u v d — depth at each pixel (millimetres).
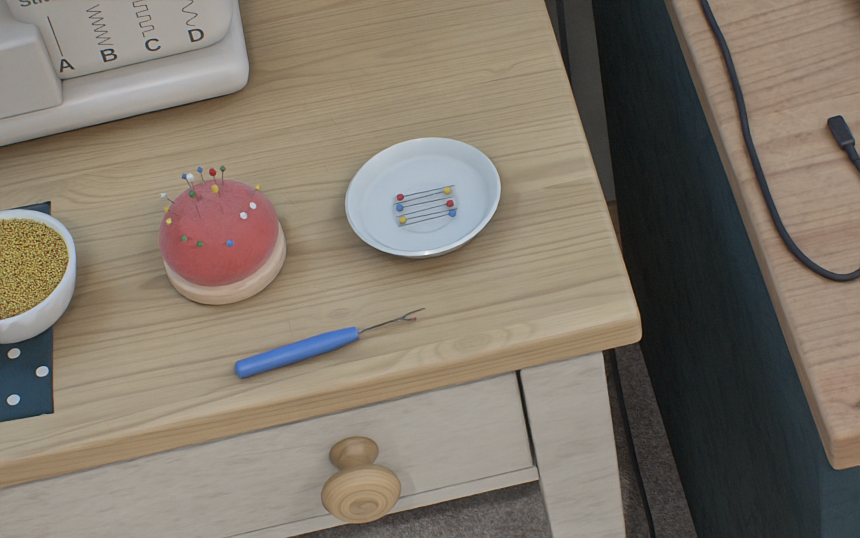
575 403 1219
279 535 1269
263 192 1234
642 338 2019
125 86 1263
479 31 1291
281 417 1151
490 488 1270
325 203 1222
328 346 1149
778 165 1192
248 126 1268
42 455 1142
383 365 1144
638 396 2029
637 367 2050
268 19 1323
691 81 1318
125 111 1270
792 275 1143
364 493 1192
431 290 1171
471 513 1974
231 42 1273
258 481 1228
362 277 1184
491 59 1275
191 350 1169
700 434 1710
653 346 1931
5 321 1153
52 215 1246
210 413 1142
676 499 1952
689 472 1864
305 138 1256
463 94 1260
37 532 1228
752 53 1248
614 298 1150
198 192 1183
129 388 1158
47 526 1225
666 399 1921
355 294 1177
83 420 1149
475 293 1166
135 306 1194
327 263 1194
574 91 1895
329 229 1209
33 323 1162
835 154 1191
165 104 1272
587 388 1211
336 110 1266
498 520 1965
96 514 1225
